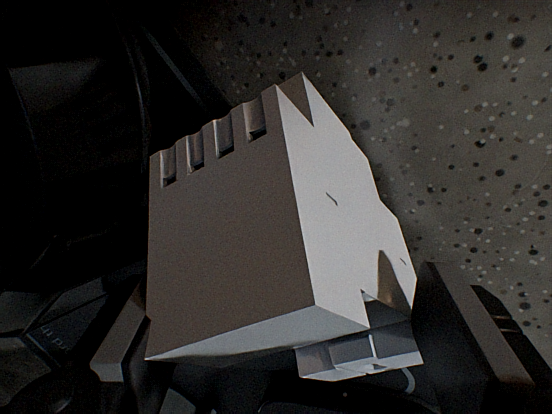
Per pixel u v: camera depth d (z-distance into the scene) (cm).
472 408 7.5
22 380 27.7
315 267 6.9
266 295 6.9
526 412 6.3
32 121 7.7
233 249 7.6
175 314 7.8
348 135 13.0
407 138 13.5
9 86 7.4
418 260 15.3
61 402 6.3
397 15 12.1
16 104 7.5
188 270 8.0
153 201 9.4
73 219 9.3
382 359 11.3
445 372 8.7
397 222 14.5
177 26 14.2
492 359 7.3
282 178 7.6
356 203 10.7
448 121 12.9
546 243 13.7
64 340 24.1
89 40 8.3
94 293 10.3
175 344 7.5
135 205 10.6
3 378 28.2
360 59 12.9
